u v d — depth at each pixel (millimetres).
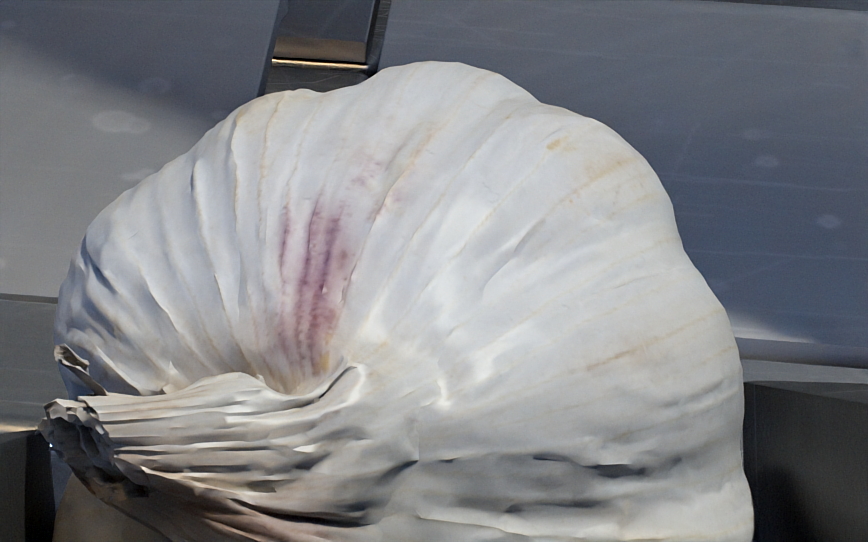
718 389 157
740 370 161
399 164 155
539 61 353
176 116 351
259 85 355
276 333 148
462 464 146
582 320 150
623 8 360
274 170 156
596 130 162
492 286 150
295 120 161
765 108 346
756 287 324
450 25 359
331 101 164
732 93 348
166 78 356
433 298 149
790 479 162
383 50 356
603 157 160
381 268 150
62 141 349
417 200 152
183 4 366
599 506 150
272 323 148
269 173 156
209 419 141
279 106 163
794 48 353
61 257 334
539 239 153
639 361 151
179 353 151
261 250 152
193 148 166
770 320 321
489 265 151
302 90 168
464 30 358
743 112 345
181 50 360
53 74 357
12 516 162
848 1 515
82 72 358
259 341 148
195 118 351
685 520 154
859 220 331
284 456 142
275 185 155
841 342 318
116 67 358
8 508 161
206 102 353
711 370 156
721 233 331
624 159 161
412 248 150
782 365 310
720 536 156
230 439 141
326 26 465
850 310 321
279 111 162
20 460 165
